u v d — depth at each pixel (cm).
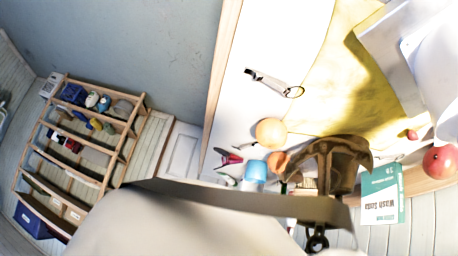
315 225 25.0
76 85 193.5
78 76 200.3
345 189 29.0
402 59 12.2
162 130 231.5
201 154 61.7
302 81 22.3
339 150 27.7
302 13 14.3
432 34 7.5
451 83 6.2
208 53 134.1
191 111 223.1
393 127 24.2
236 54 21.1
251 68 22.6
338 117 26.7
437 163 20.1
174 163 226.3
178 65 152.8
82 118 191.1
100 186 149.0
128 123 183.3
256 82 24.7
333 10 12.8
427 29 7.9
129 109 204.3
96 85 213.6
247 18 16.3
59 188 166.1
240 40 19.1
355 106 23.2
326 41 16.0
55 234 114.4
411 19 8.5
